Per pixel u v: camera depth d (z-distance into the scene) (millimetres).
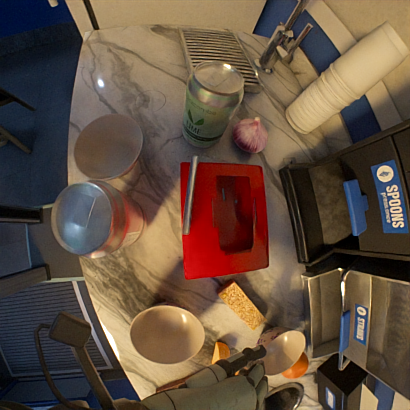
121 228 109
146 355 152
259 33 390
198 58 240
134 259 207
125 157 209
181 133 241
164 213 223
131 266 205
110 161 203
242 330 230
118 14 256
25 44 813
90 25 254
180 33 239
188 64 239
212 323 221
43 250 641
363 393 173
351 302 205
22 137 840
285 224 267
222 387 90
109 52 223
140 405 62
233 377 104
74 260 688
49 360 708
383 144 135
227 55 257
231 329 226
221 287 228
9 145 801
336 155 211
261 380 122
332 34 198
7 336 637
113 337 183
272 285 250
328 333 260
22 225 803
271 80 306
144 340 168
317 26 220
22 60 840
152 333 186
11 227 772
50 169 902
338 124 275
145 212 203
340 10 164
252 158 265
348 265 225
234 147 259
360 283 189
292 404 243
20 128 835
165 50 252
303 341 203
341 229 252
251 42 315
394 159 127
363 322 177
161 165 229
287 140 289
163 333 193
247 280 241
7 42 706
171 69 250
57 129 932
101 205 99
